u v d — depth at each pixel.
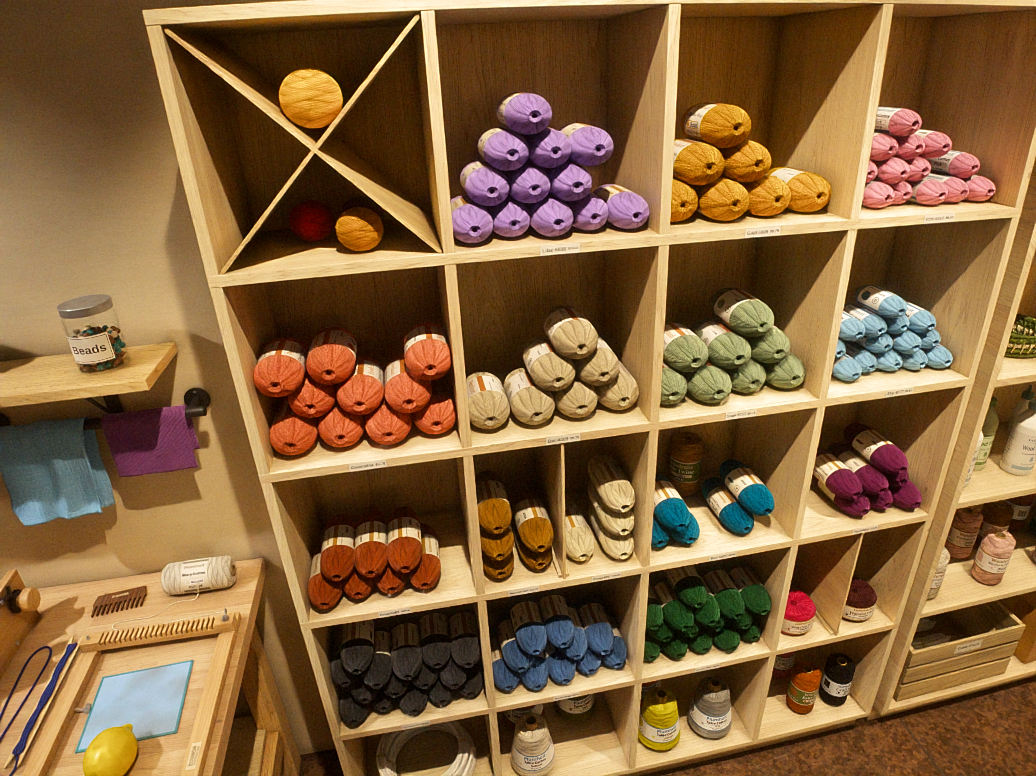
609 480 1.329
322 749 1.837
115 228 1.151
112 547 1.428
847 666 1.727
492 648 1.531
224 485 1.415
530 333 1.385
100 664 1.235
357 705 1.402
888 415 1.543
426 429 1.148
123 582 1.445
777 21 1.202
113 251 1.167
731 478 1.442
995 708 1.849
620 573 1.336
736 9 1.014
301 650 1.660
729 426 1.593
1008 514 1.736
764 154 1.052
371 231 0.981
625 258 1.212
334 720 1.370
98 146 1.089
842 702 1.766
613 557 1.345
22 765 1.042
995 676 1.838
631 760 1.634
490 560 1.308
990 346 1.295
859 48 1.007
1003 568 1.654
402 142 1.173
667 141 0.972
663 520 1.342
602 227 1.096
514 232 1.022
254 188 1.158
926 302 1.381
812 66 1.130
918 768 1.705
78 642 1.276
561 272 1.339
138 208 1.144
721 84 1.234
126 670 1.221
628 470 1.356
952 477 1.436
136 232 1.161
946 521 1.469
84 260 1.163
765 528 1.433
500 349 1.388
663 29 0.919
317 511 1.475
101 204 1.129
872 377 1.314
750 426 1.524
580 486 1.585
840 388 1.277
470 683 1.448
